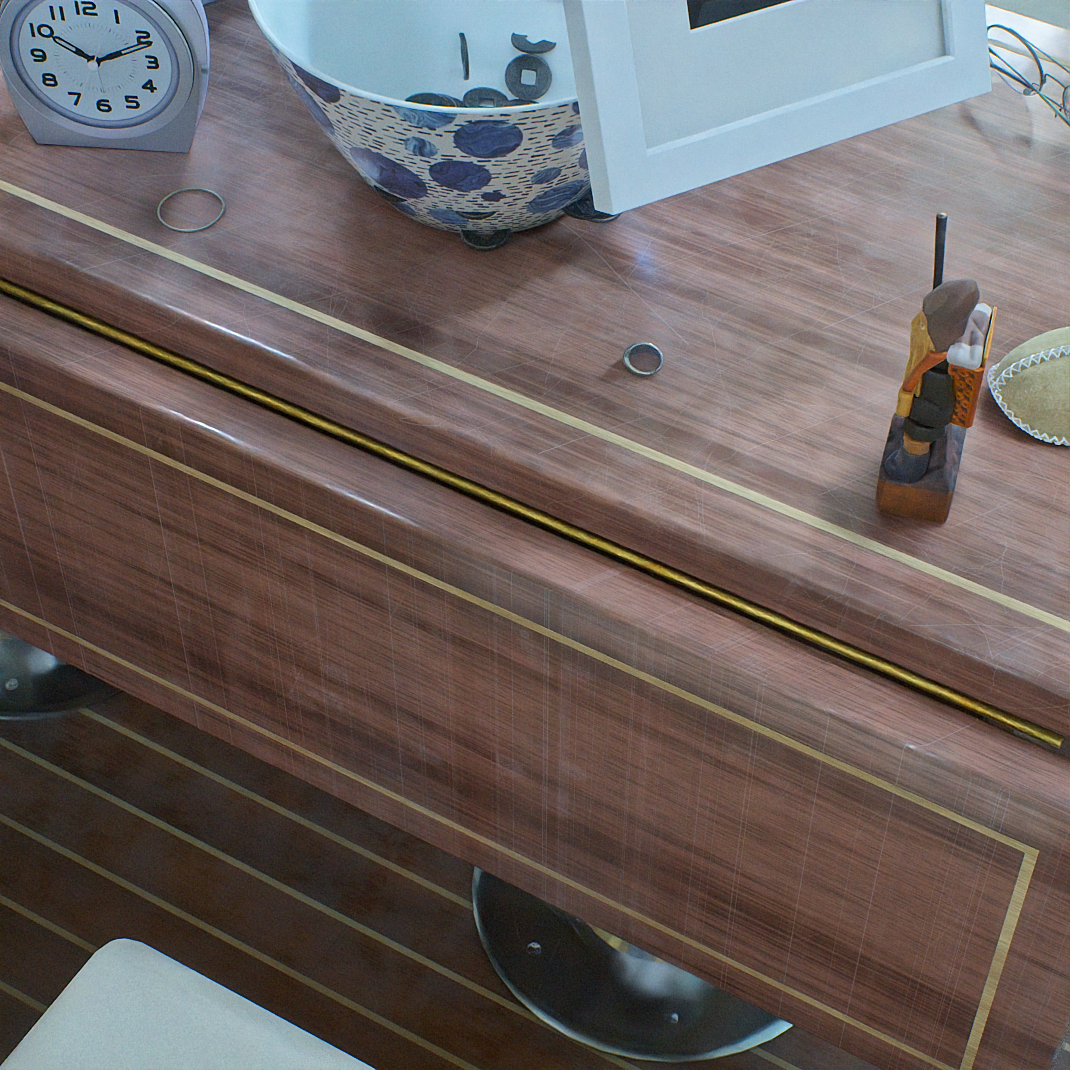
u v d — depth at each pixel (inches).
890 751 41.58
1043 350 44.22
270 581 49.07
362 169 46.88
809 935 47.33
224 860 72.11
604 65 36.40
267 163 50.13
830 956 47.46
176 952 69.77
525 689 46.65
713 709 43.60
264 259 47.92
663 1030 67.76
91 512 51.14
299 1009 68.46
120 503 50.19
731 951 49.45
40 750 74.99
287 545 47.71
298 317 46.68
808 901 46.46
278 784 74.16
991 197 49.61
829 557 42.30
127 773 74.39
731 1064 67.36
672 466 43.86
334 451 46.08
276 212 48.98
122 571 52.25
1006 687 40.92
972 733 41.34
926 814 42.31
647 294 47.29
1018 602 41.58
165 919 70.58
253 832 72.85
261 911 70.82
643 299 47.19
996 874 42.43
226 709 54.18
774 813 44.94
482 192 45.92
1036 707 40.86
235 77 52.28
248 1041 47.44
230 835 72.76
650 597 43.49
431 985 69.08
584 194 48.17
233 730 54.73
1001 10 54.46
